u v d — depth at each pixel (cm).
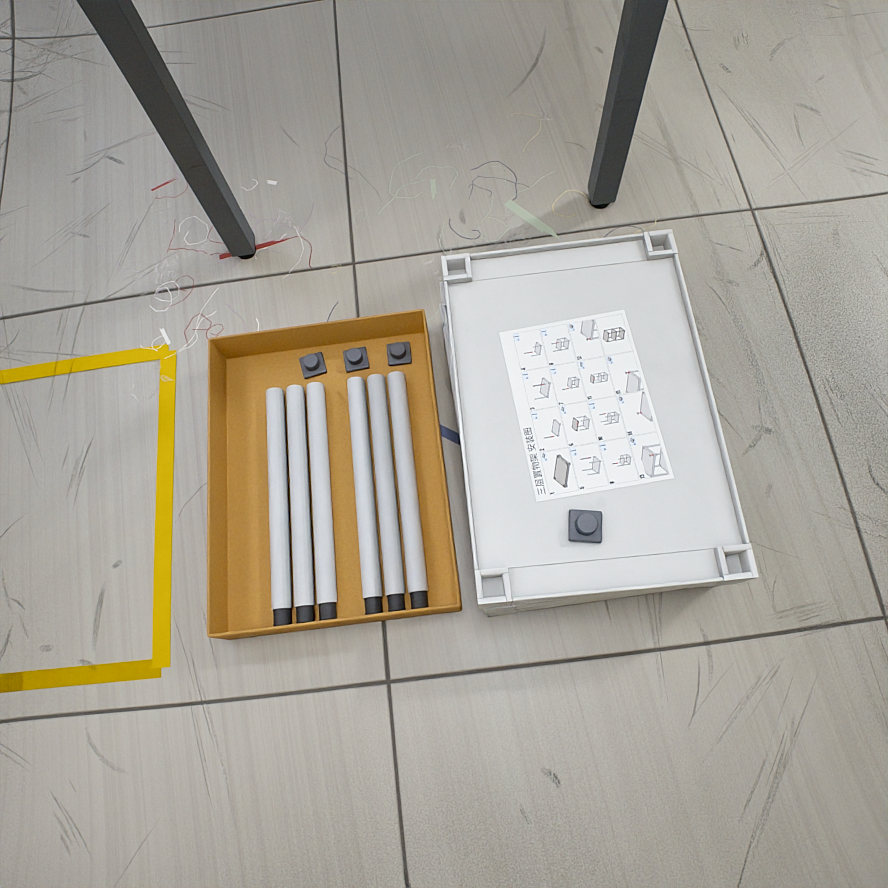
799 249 91.2
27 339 96.2
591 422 70.1
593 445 69.3
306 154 103.4
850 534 77.9
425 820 71.4
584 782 71.5
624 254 76.7
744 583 77.1
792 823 68.5
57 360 94.5
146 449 88.7
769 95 100.8
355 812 72.2
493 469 69.3
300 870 70.6
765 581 77.0
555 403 71.1
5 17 118.8
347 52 110.5
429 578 79.6
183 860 71.7
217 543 79.7
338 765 73.9
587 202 96.4
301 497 81.8
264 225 99.4
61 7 119.2
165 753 75.6
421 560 78.3
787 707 72.3
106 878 71.7
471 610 78.4
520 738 73.4
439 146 102.0
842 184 94.4
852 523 78.4
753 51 104.0
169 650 79.5
